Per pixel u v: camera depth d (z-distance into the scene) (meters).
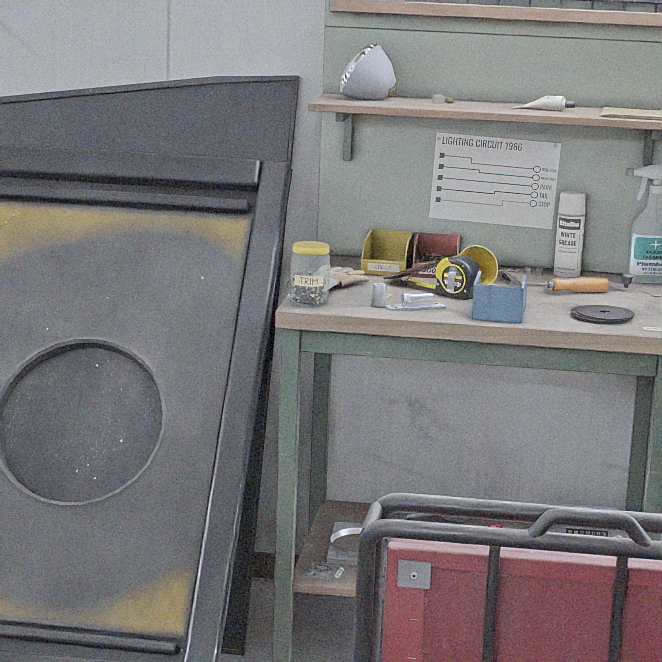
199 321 3.648
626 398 3.953
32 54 3.934
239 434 3.501
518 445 4.026
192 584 3.394
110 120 3.916
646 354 3.294
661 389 3.293
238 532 3.457
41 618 3.394
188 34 3.872
